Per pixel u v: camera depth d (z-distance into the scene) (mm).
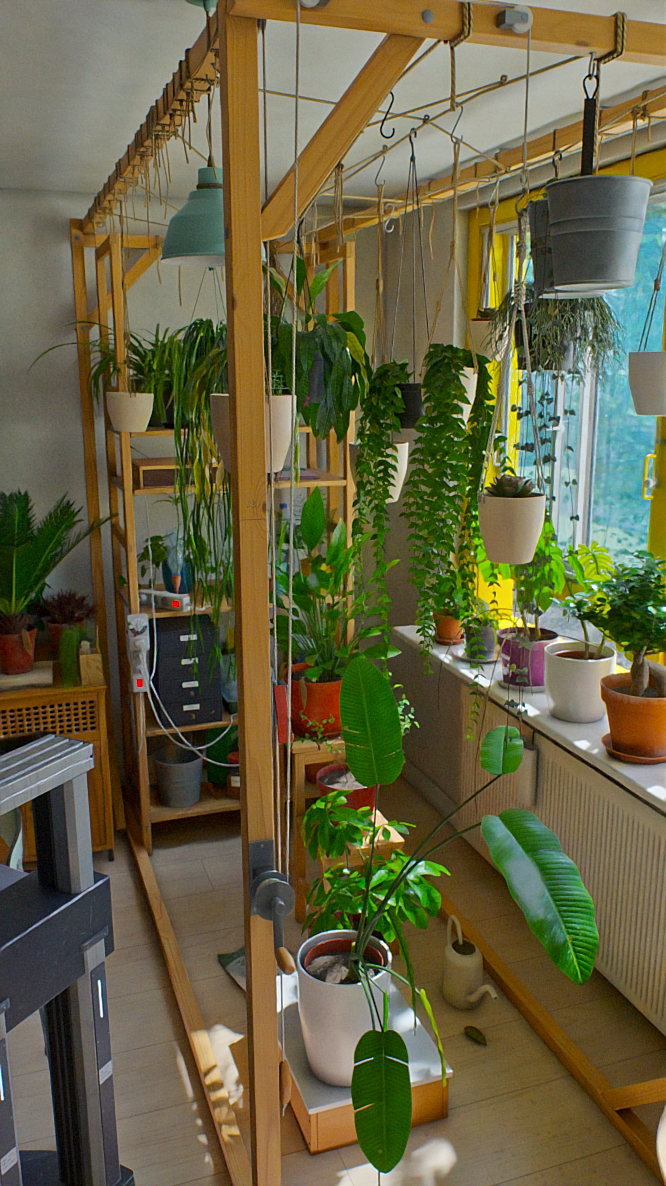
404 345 4010
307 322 2078
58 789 1780
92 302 3775
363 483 2248
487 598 3787
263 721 1499
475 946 2818
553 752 2902
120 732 4199
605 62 1443
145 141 2127
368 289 4133
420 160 3121
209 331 2847
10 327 3696
